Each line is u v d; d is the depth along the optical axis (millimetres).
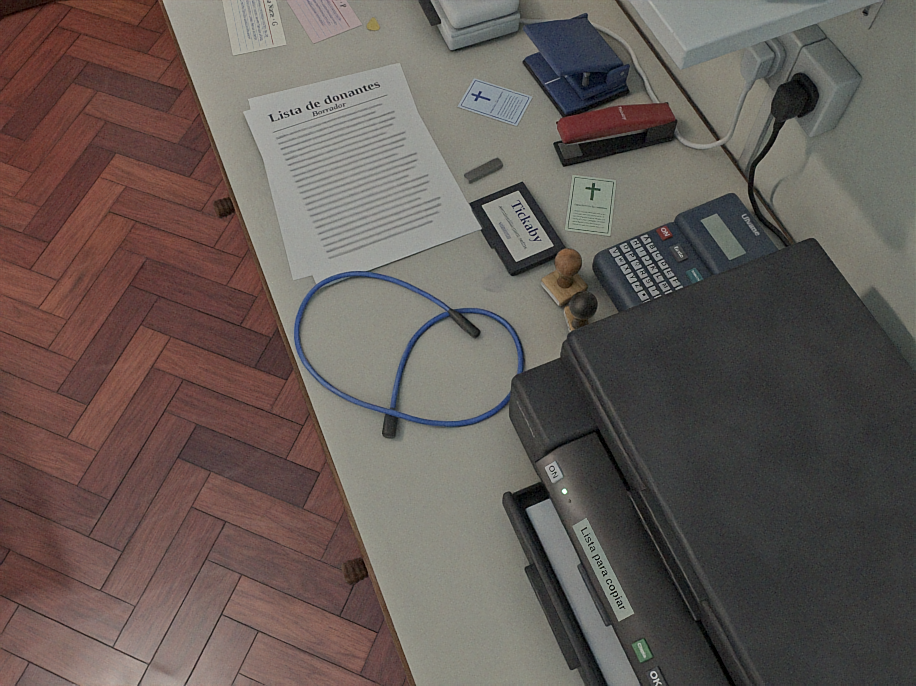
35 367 1778
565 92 1098
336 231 1016
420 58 1147
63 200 1975
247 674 1493
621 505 754
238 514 1624
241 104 1117
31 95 2126
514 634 806
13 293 1862
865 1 623
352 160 1066
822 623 653
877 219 869
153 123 2075
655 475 710
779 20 601
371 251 1003
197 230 1927
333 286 986
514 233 997
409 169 1059
